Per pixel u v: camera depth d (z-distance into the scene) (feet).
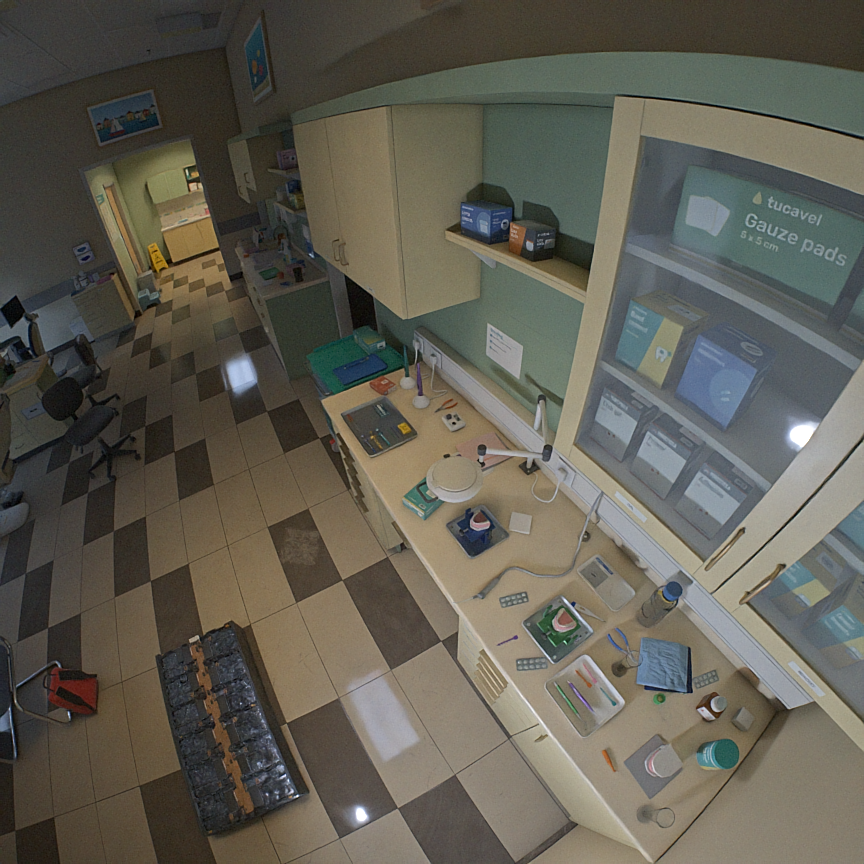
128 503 8.504
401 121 2.950
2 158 9.250
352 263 5.121
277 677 5.813
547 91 1.564
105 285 14.263
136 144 12.392
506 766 4.793
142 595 6.754
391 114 2.875
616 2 1.681
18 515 7.888
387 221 3.714
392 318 7.592
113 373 13.226
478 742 5.085
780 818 1.479
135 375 12.927
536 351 4.297
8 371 8.731
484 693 4.764
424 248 3.962
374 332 7.768
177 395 11.735
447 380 6.510
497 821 4.213
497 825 4.171
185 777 4.124
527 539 4.421
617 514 3.854
